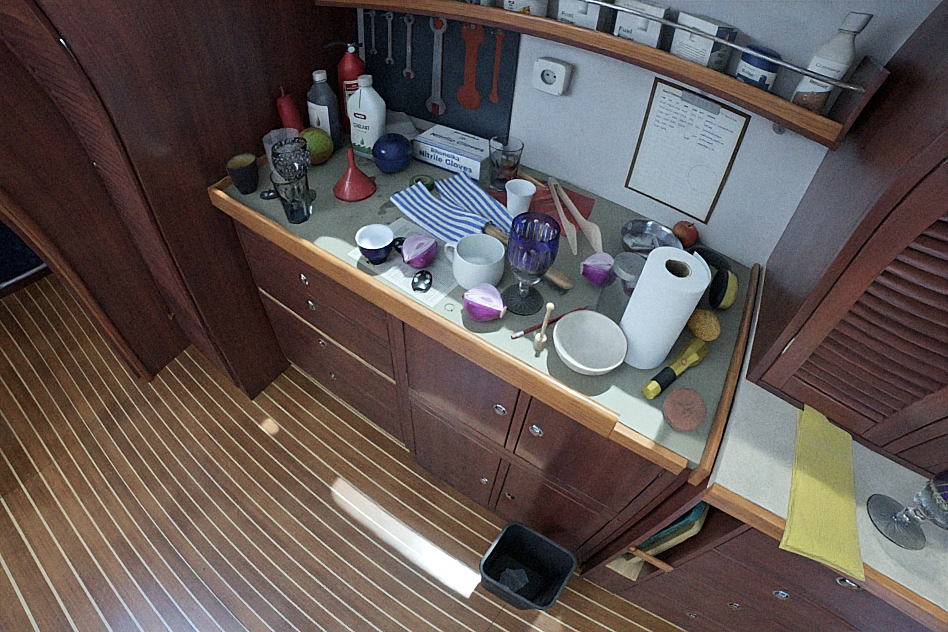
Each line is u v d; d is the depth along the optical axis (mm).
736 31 658
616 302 892
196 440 1486
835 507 554
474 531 1375
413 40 1127
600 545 1120
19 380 1552
